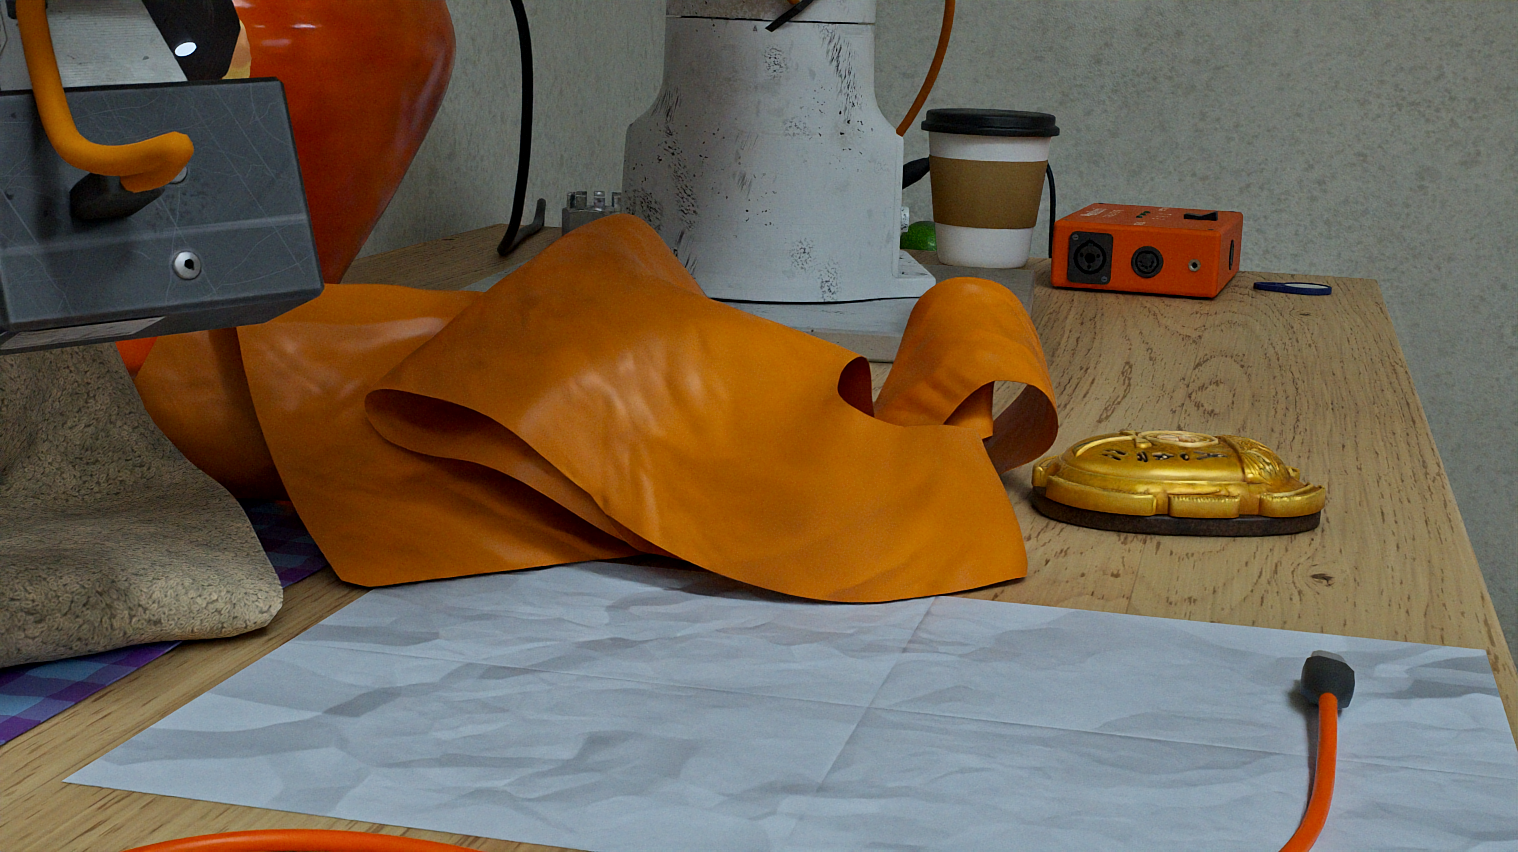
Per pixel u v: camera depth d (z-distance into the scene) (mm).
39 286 405
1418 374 1974
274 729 480
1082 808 451
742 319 631
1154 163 1997
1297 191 1971
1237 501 693
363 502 622
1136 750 488
